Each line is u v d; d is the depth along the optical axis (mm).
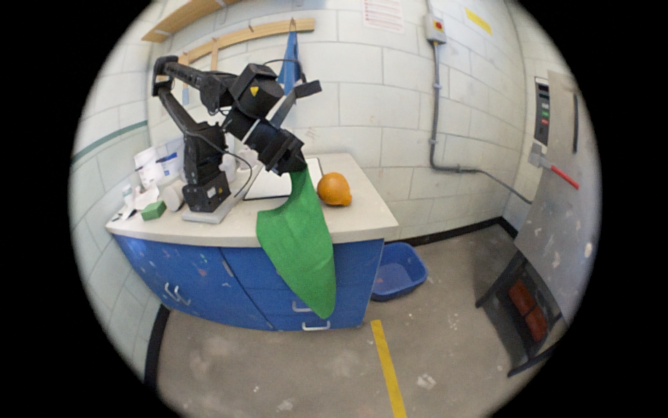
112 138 237
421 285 871
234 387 313
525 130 776
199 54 423
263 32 453
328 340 628
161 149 434
